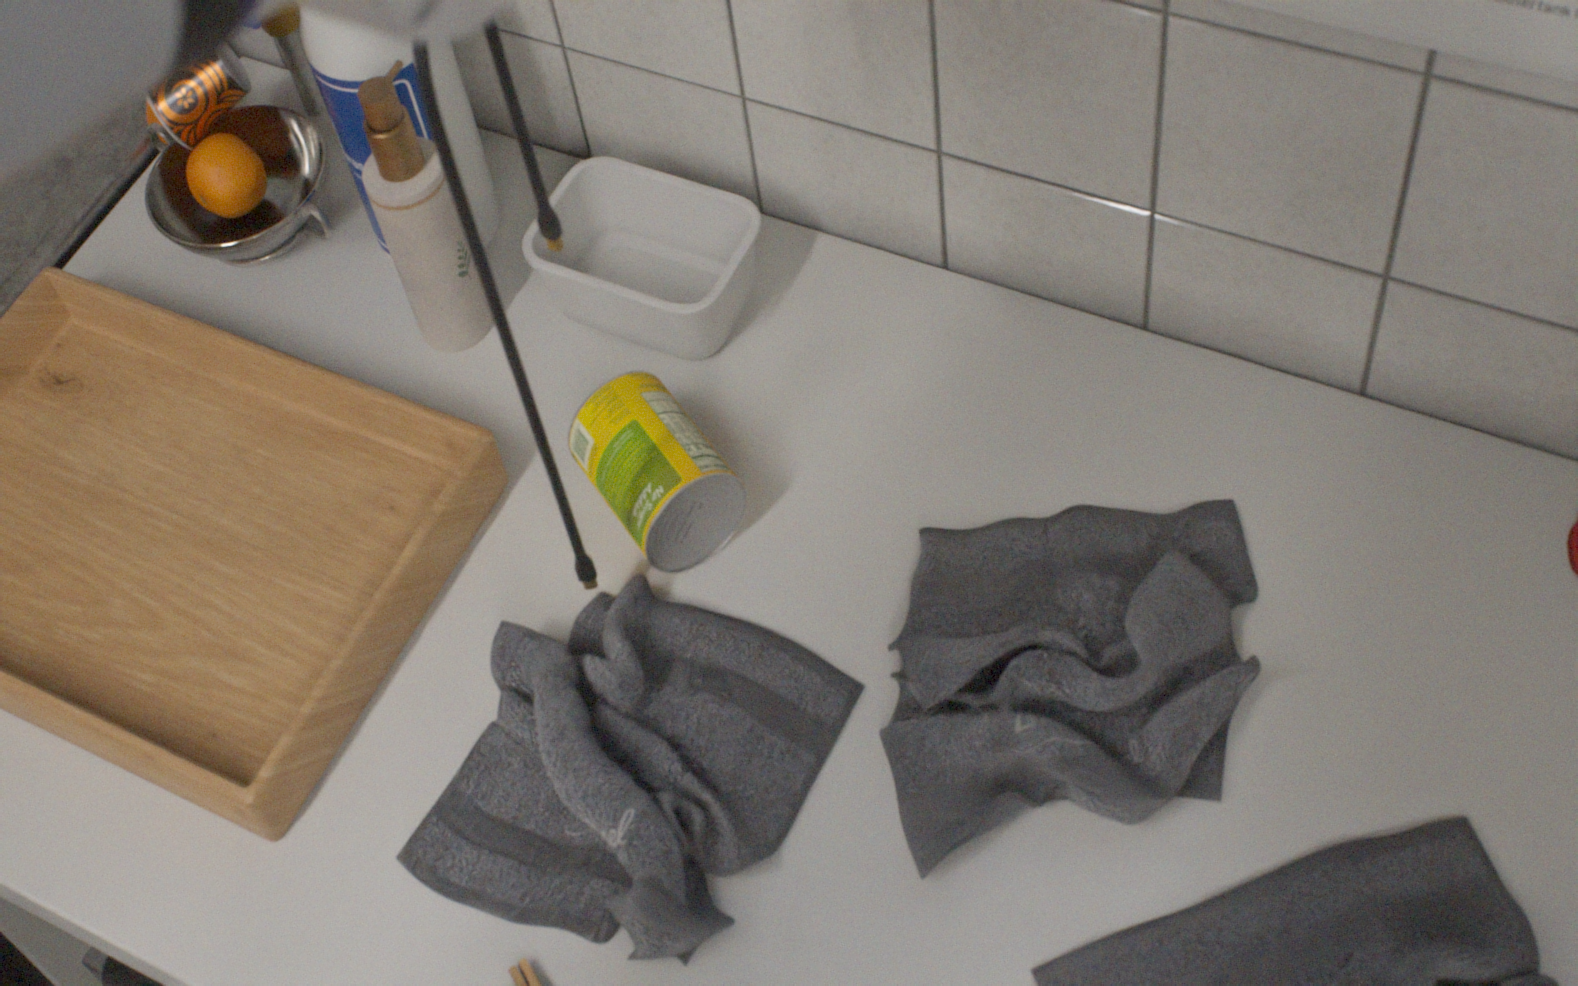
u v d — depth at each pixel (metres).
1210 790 1.058
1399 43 0.996
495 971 1.057
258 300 1.376
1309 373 1.216
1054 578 1.150
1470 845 1.020
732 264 1.245
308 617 1.200
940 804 1.074
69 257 1.433
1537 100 0.985
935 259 1.311
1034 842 1.059
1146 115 1.119
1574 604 1.100
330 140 1.464
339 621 1.195
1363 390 1.208
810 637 1.154
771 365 1.279
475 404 1.293
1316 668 1.098
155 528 1.257
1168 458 1.195
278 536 1.240
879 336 1.282
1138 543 1.157
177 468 1.284
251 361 1.287
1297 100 1.057
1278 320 1.194
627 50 1.303
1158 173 1.150
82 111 0.421
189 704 1.174
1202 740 1.051
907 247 1.316
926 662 1.091
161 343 1.336
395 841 1.111
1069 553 1.159
